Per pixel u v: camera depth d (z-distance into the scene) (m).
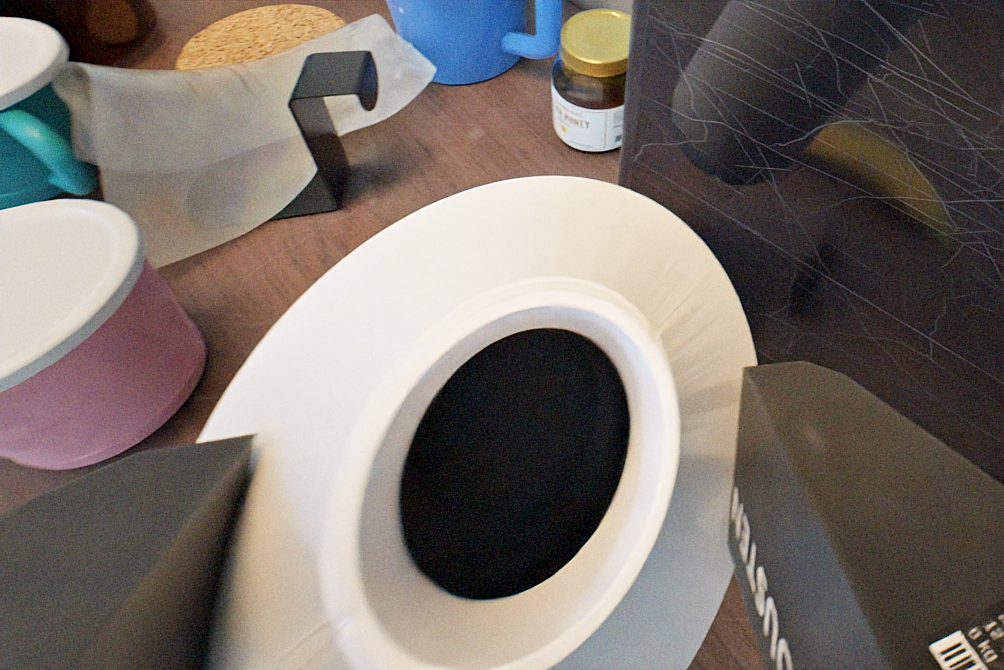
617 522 0.052
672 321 0.078
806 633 0.058
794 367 0.087
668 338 0.073
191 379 0.276
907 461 0.069
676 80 0.204
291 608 0.053
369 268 0.084
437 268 0.076
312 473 0.057
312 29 0.452
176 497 0.055
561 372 0.222
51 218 0.232
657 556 0.063
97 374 0.225
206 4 0.453
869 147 0.181
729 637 0.261
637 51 0.206
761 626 0.069
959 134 0.164
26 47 0.304
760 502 0.073
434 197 0.381
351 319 0.073
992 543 0.058
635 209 0.106
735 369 0.094
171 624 0.052
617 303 0.057
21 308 0.209
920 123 0.167
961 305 0.201
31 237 0.226
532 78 0.476
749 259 0.245
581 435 0.215
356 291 0.079
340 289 0.082
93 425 0.236
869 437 0.072
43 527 0.051
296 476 0.058
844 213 0.203
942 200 0.180
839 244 0.213
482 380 0.212
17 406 0.207
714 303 0.098
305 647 0.052
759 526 0.073
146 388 0.250
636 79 0.215
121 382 0.237
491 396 0.210
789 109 0.188
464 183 0.393
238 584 0.058
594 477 0.210
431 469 0.195
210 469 0.058
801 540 0.062
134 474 0.057
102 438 0.244
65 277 0.219
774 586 0.067
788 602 0.063
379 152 0.395
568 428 0.214
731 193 0.226
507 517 0.196
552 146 0.432
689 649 0.080
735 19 0.177
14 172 0.305
